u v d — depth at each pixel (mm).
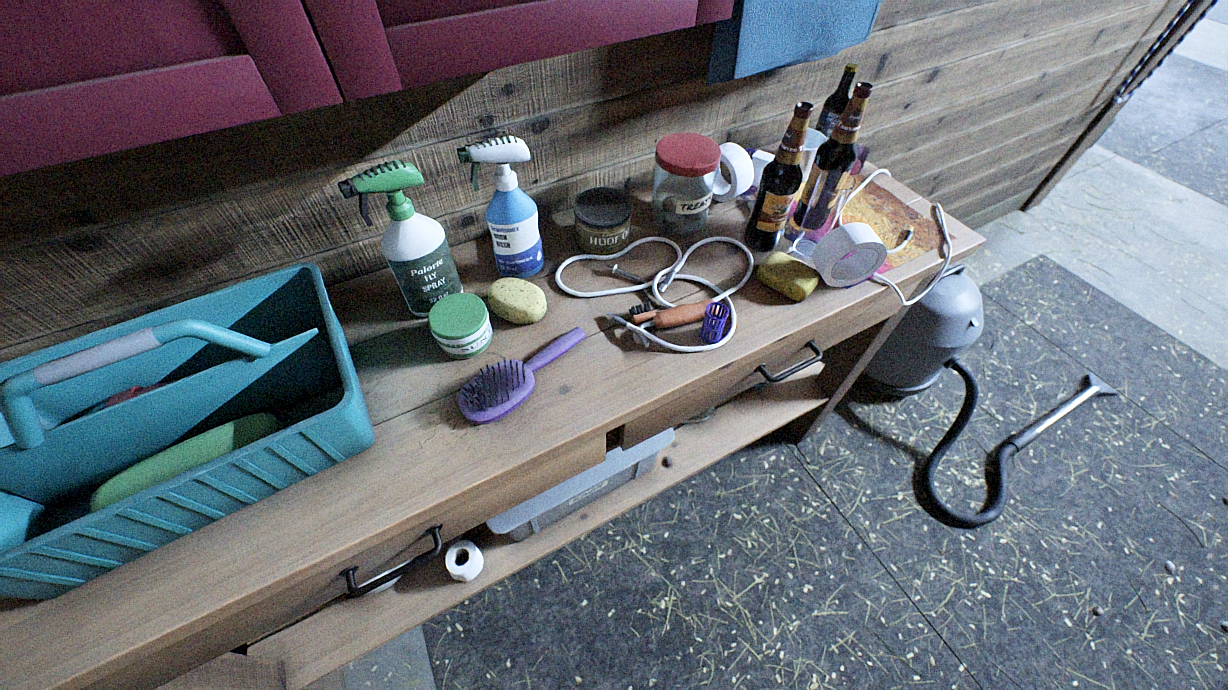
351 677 1224
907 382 1639
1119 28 1598
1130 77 1820
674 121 980
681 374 745
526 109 811
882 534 1444
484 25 481
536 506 1001
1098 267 2165
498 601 1331
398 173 638
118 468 620
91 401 674
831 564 1392
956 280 1483
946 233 944
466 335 718
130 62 385
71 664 513
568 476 812
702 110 995
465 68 501
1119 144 2808
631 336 791
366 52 450
